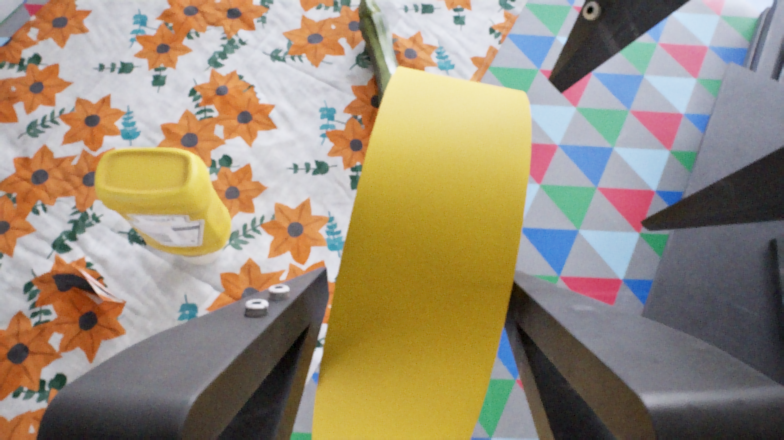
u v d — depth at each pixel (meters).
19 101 0.542
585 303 0.107
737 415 0.067
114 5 0.595
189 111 0.549
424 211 0.119
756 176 0.115
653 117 0.580
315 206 0.516
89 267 0.480
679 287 0.457
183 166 0.365
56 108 0.541
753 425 0.067
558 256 0.512
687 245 0.473
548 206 0.531
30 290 0.470
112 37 0.579
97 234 0.493
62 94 0.548
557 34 0.616
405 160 0.124
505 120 0.134
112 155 0.365
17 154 0.519
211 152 0.532
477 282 0.116
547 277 0.503
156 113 0.546
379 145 0.125
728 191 0.119
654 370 0.077
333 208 0.517
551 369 0.117
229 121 0.547
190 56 0.575
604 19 0.141
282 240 0.501
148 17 0.592
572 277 0.504
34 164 0.516
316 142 0.543
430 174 0.122
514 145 0.128
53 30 0.578
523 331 0.125
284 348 0.110
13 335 0.455
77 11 0.589
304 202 0.517
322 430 0.135
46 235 0.490
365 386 0.123
